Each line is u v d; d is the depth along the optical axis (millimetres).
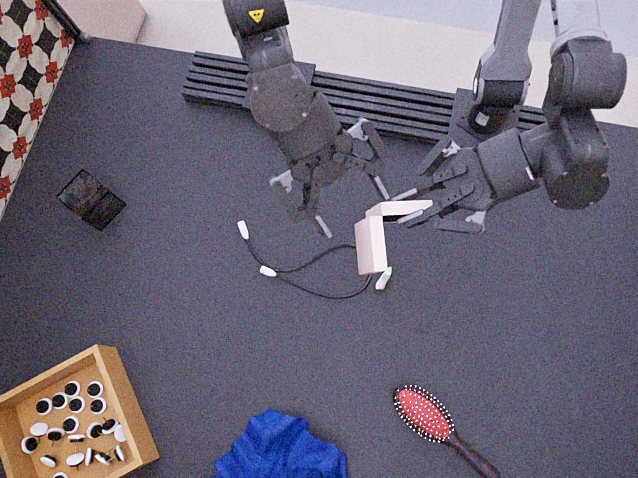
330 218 1012
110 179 1077
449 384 911
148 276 1012
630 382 885
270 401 929
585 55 496
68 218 1061
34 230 1060
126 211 1054
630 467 850
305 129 541
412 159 1030
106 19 1961
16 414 947
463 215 990
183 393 946
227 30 2159
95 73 1151
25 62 1051
